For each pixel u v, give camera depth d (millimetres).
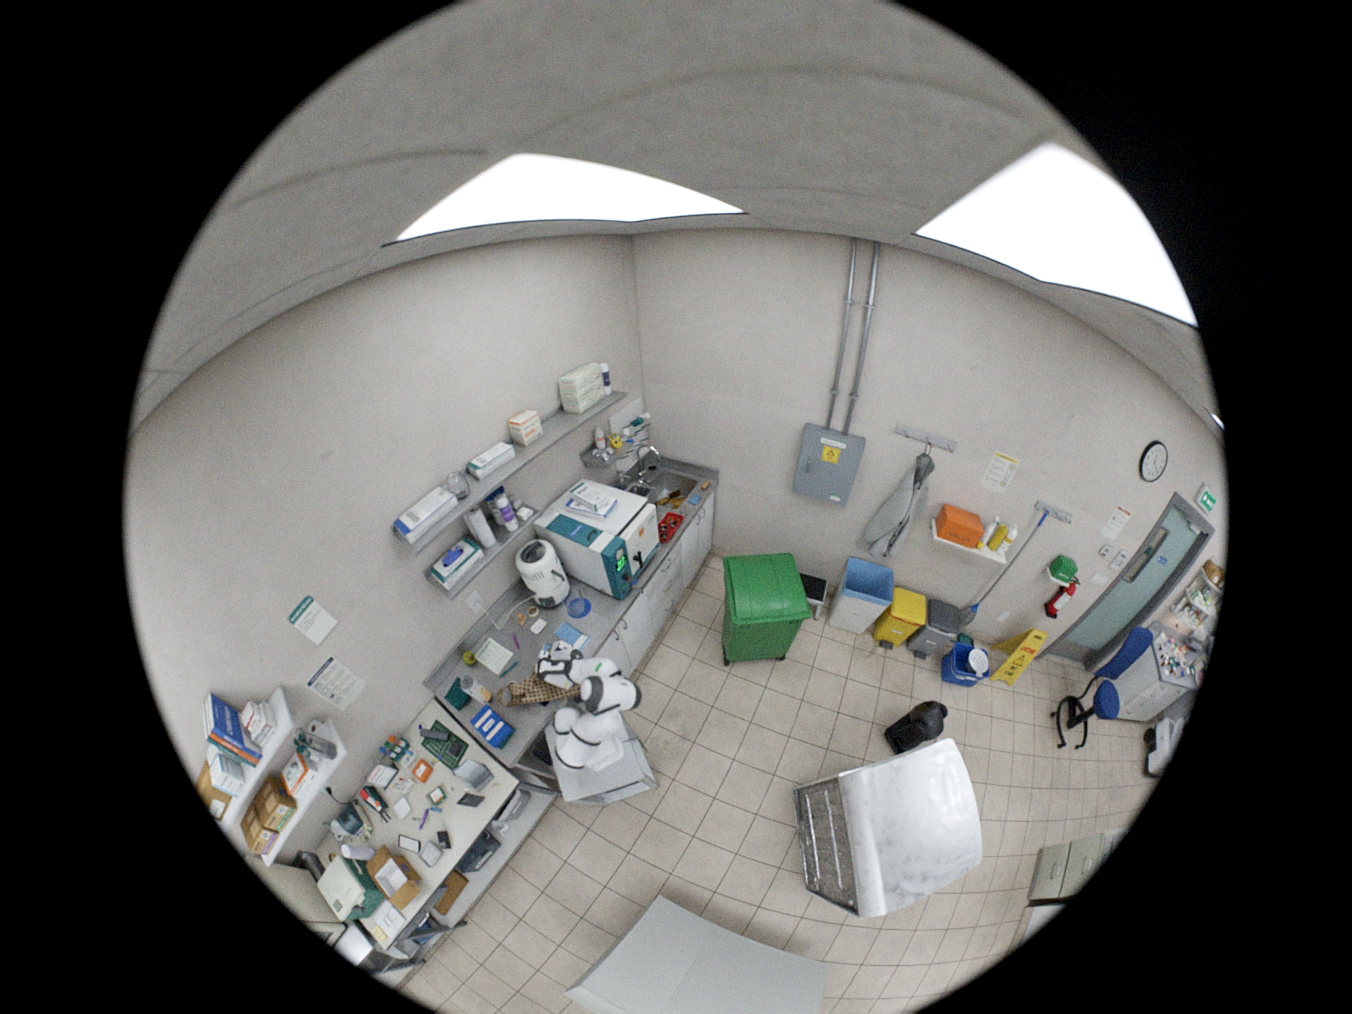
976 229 438
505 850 1211
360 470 919
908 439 1779
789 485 2442
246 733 355
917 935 592
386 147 121
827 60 87
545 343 1567
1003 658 2052
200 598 318
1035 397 1152
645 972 550
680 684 2348
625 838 1493
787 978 515
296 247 193
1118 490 946
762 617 1913
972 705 1834
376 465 979
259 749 371
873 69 79
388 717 1137
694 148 345
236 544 475
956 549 1979
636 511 1872
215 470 372
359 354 778
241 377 393
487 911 931
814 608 2778
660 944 740
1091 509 1154
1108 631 1345
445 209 436
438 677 1427
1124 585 1124
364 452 918
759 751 1923
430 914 761
